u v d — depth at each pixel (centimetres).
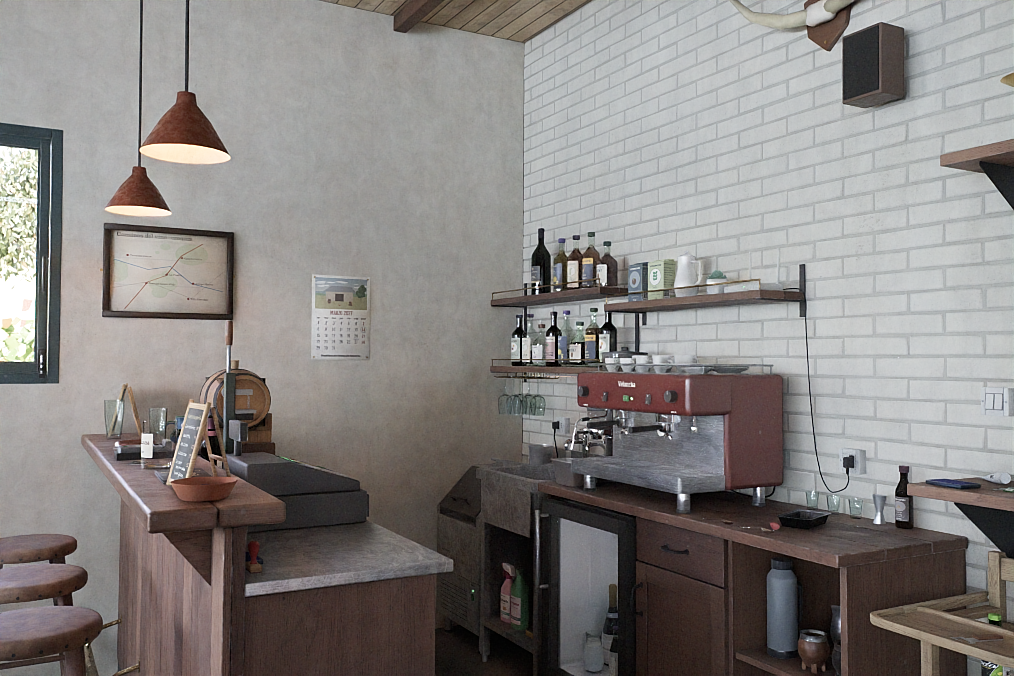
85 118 391.3
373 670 216.0
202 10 416.2
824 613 294.2
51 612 234.7
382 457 453.9
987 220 258.8
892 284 286.2
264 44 429.8
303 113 438.3
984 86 260.6
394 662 218.7
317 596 209.8
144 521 194.3
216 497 205.4
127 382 396.8
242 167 423.5
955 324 267.0
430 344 468.4
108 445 336.9
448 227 475.1
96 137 393.2
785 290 325.9
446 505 454.8
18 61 379.6
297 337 434.2
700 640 285.5
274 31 432.3
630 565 316.2
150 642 298.5
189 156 258.9
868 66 277.6
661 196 390.0
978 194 261.7
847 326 301.4
